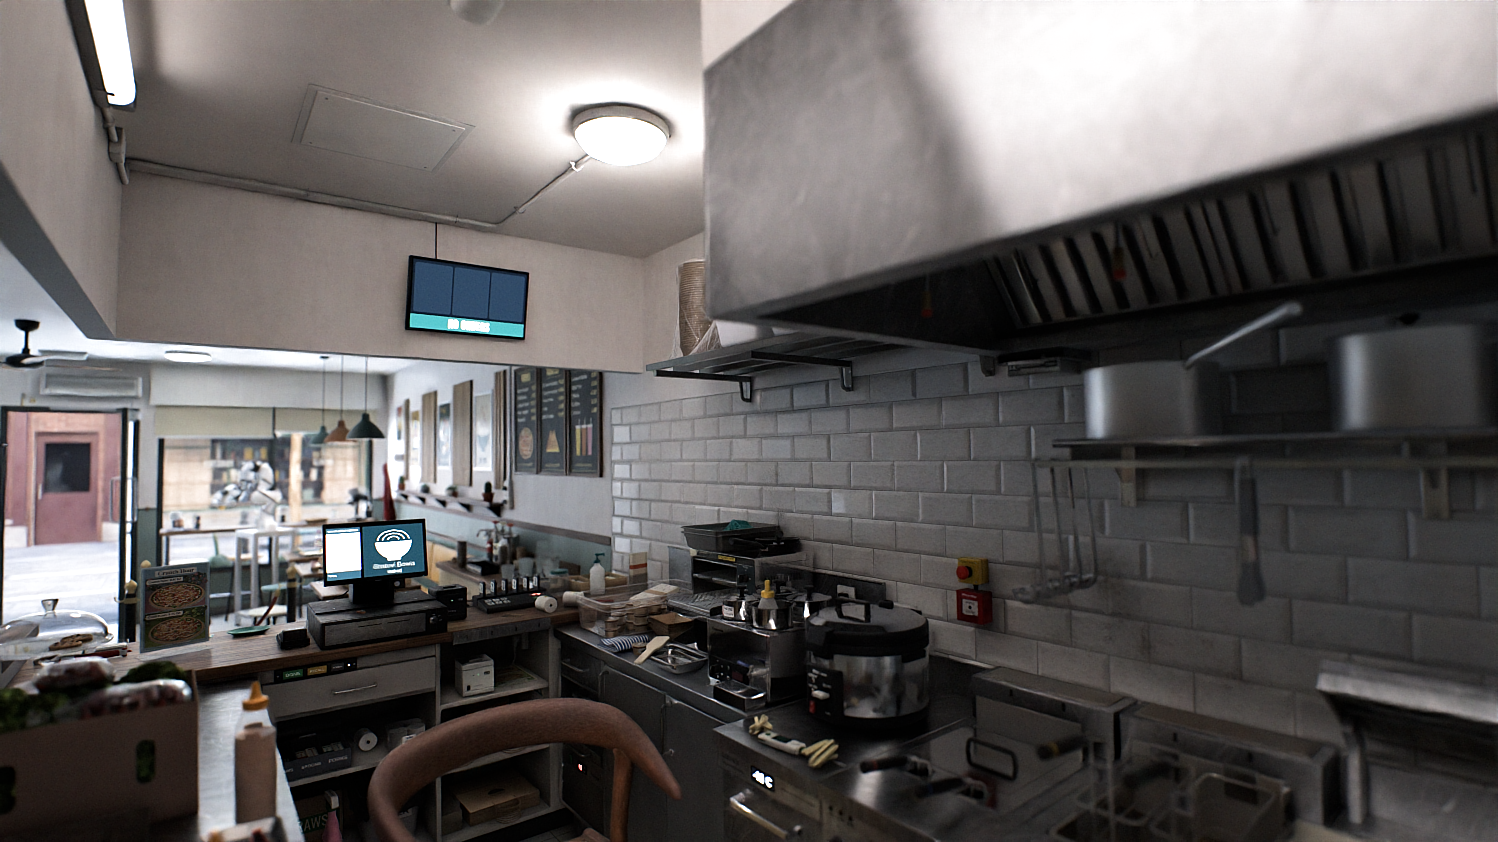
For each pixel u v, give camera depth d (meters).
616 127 2.089
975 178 0.865
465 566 4.636
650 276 3.636
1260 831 1.263
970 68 0.873
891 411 2.375
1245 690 1.550
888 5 0.979
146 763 1.399
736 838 1.849
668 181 2.656
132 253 2.411
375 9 1.590
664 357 3.513
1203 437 1.366
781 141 1.155
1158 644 1.697
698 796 2.196
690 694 2.208
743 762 1.808
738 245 1.242
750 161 1.219
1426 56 0.539
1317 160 0.615
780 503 2.805
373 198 2.760
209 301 2.545
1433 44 0.535
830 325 1.508
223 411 7.497
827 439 2.608
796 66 1.130
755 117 1.211
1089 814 1.340
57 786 1.301
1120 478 1.734
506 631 2.912
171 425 7.211
